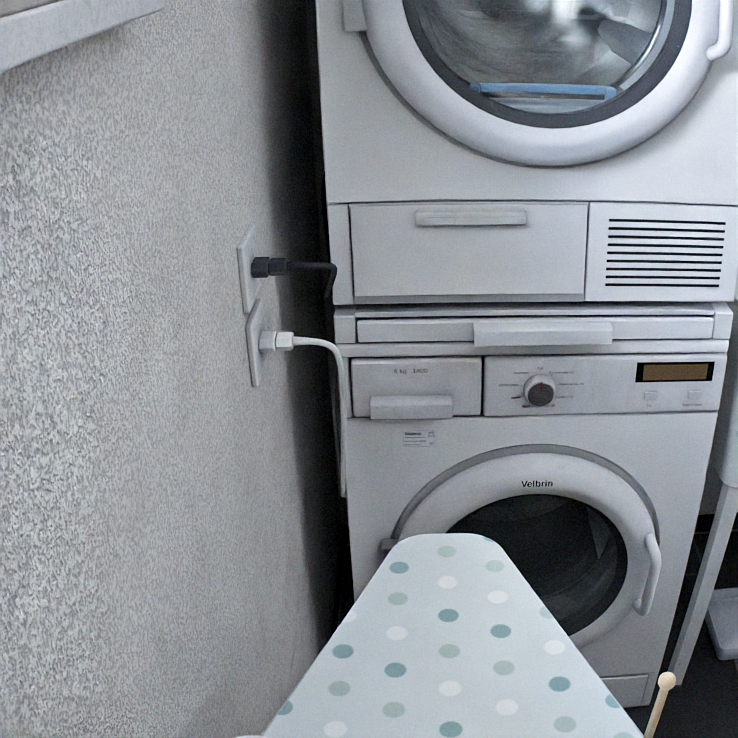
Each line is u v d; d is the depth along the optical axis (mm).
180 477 753
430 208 1155
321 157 1718
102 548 553
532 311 1235
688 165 1108
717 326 1221
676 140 1093
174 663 700
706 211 1140
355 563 1458
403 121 1103
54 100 470
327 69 1073
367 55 1062
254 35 1080
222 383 925
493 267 1191
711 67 1040
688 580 1980
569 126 1057
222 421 922
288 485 1357
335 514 2040
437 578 777
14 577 417
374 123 1106
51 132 469
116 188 589
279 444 1282
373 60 1068
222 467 916
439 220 1148
